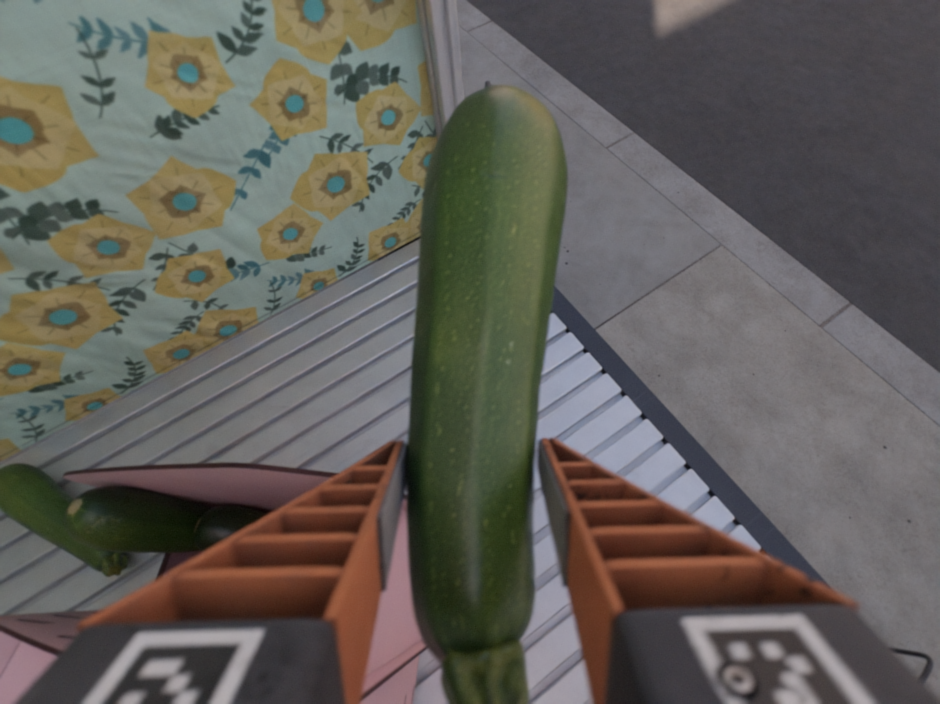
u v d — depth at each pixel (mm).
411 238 739
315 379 639
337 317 682
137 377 630
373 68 501
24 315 484
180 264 542
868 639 67
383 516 104
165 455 608
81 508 366
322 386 634
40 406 576
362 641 87
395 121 565
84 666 64
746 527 536
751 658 64
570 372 629
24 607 536
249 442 602
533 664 483
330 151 545
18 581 538
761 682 61
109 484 409
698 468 568
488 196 142
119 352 584
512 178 144
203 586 81
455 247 140
